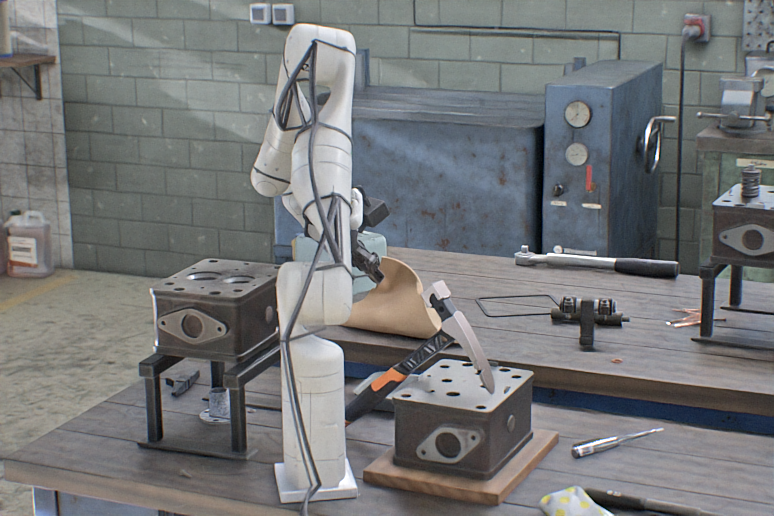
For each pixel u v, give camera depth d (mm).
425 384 2257
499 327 2762
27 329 5658
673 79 5255
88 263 6493
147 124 6196
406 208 4946
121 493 2243
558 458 2296
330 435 2139
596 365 2543
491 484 2152
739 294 2851
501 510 2112
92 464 2293
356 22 5699
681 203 5351
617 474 2233
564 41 5383
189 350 2322
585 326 2652
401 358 2655
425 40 5602
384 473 2197
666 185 5358
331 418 2139
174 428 2439
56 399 4896
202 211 6189
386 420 2464
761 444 2343
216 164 6106
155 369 2330
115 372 5156
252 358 2341
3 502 4093
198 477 2239
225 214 6147
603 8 5296
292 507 2130
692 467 2256
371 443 2365
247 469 2267
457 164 4834
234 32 5925
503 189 4789
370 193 4988
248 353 2313
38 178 6491
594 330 2737
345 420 2392
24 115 6440
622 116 4699
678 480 2209
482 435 2145
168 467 2279
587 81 4687
